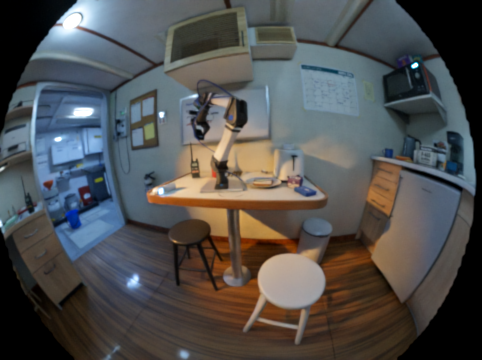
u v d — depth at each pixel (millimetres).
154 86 1063
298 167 735
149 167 1309
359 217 1040
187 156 1195
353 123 852
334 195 1045
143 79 1056
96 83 845
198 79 841
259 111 979
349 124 863
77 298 366
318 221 929
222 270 988
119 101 1172
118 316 428
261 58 853
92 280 605
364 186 961
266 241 1275
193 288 801
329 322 434
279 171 783
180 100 1049
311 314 528
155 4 296
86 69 549
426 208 299
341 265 836
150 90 1080
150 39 609
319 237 798
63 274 351
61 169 1486
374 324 265
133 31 452
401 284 328
